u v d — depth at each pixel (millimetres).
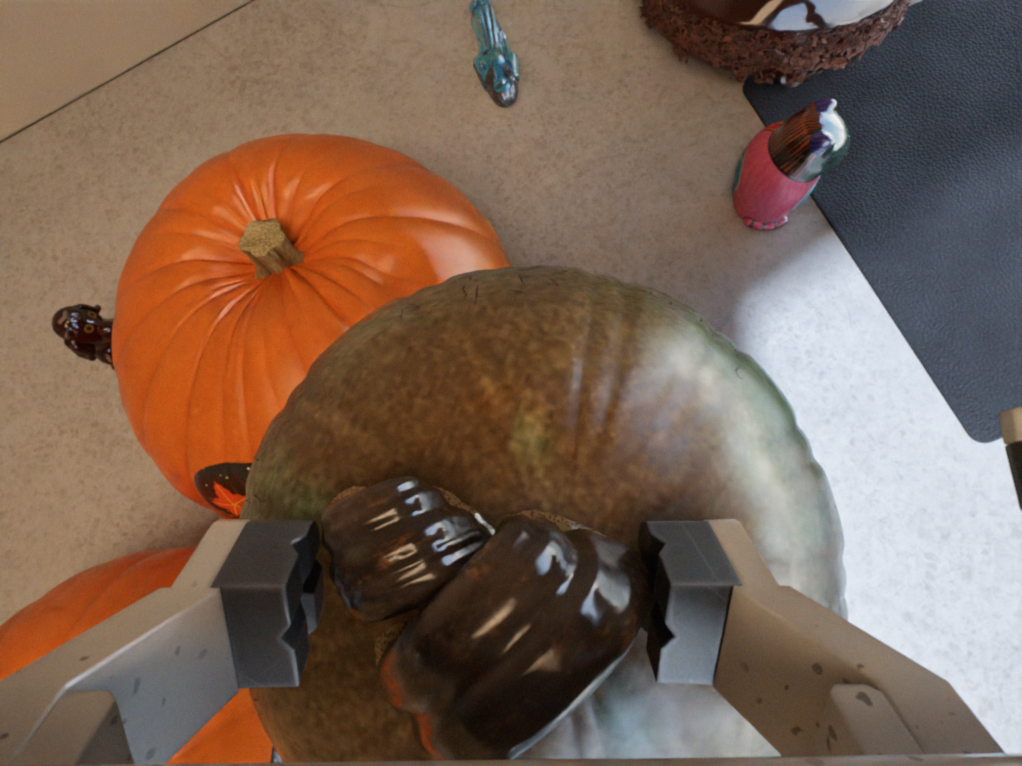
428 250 372
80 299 601
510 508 111
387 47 643
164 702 79
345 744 114
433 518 90
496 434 116
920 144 568
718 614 87
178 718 81
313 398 136
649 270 562
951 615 476
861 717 65
